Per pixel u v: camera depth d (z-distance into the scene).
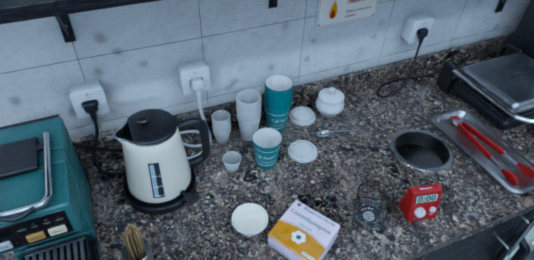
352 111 1.314
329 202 1.041
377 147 1.193
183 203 1.020
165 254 0.926
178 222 0.989
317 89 1.319
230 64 1.148
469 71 1.295
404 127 1.260
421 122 1.279
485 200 1.056
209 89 1.118
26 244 0.741
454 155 1.175
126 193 1.022
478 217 1.017
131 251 0.826
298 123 1.257
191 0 0.986
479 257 1.254
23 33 0.887
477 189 1.083
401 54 1.403
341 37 1.248
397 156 1.165
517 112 1.205
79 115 1.014
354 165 1.138
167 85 1.111
